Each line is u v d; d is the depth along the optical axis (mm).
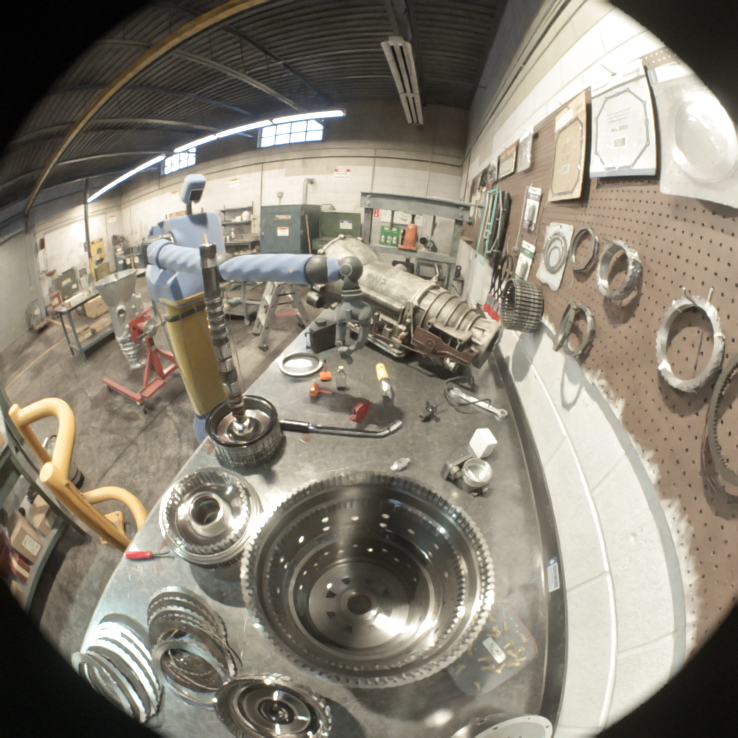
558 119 545
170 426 1800
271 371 1122
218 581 402
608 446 431
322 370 1167
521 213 1091
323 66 2174
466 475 689
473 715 152
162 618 244
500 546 551
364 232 2069
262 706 120
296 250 4693
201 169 4716
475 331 1085
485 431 826
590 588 293
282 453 768
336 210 5042
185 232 1012
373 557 490
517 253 1150
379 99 3514
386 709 193
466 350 1049
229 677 192
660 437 262
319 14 886
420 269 5418
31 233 1954
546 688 161
